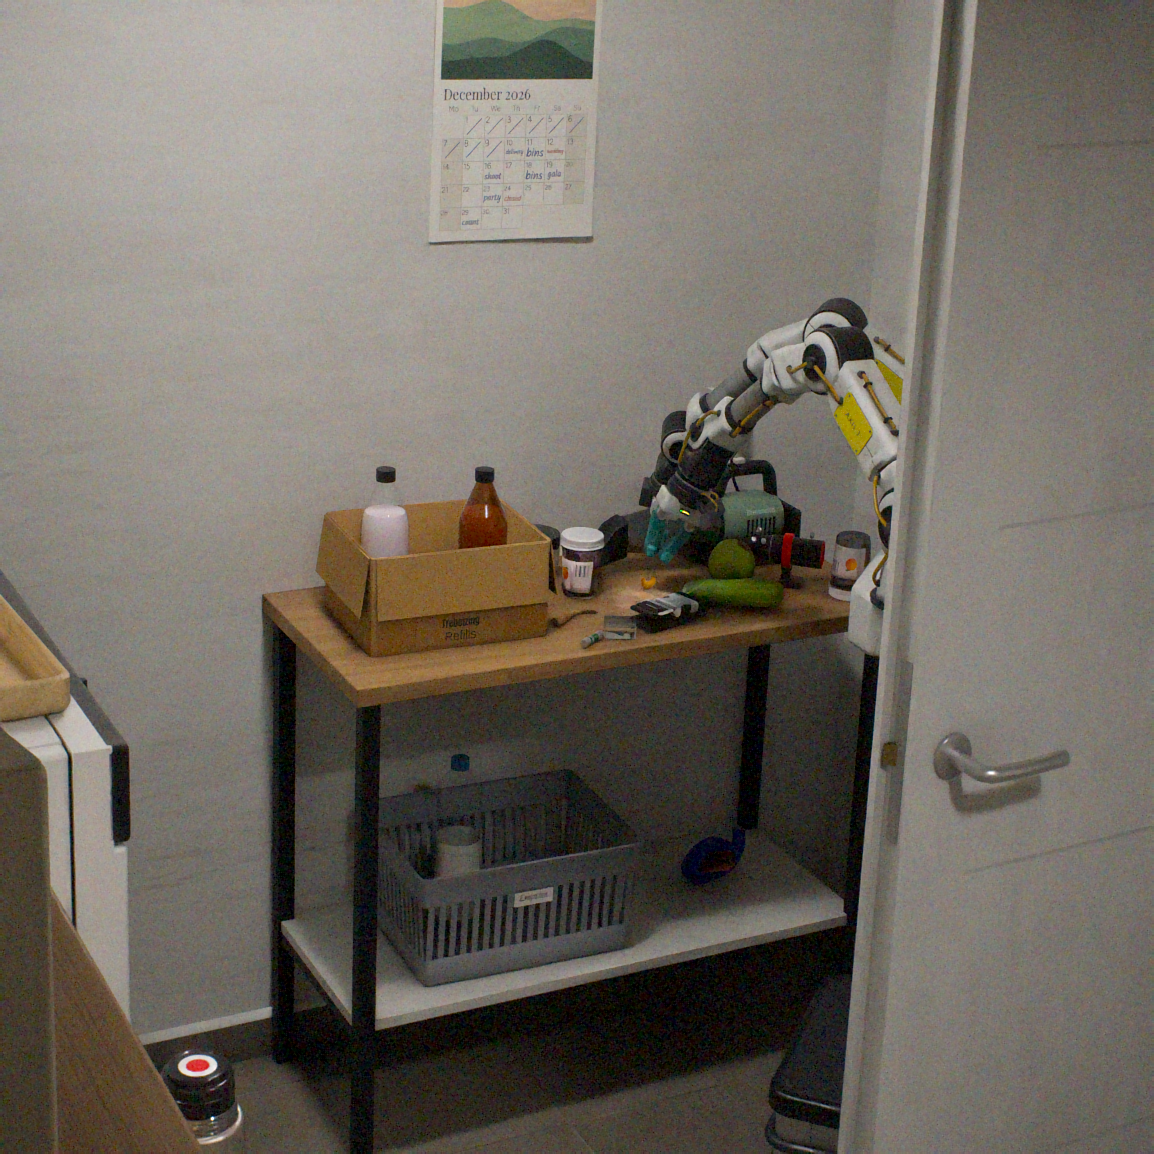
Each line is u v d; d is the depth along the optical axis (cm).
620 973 382.2
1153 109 251.8
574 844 403.9
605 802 420.6
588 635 365.4
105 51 338.9
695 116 389.0
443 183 370.1
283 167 357.0
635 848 379.5
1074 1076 290.2
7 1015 28.4
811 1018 371.0
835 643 435.6
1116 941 287.0
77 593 360.8
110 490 358.6
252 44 349.1
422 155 367.4
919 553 254.6
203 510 366.9
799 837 444.9
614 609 377.0
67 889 183.9
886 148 407.8
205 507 366.9
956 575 256.3
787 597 386.5
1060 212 249.2
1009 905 275.5
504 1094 392.8
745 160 396.1
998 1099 284.2
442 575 352.1
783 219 403.1
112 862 185.2
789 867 418.5
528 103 373.3
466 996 369.9
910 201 402.8
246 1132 378.4
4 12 330.5
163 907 383.7
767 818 439.8
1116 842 281.9
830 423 420.4
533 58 371.5
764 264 403.9
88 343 350.2
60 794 181.2
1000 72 239.8
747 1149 381.1
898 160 404.9
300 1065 398.1
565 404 392.9
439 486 385.8
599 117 380.4
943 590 256.0
